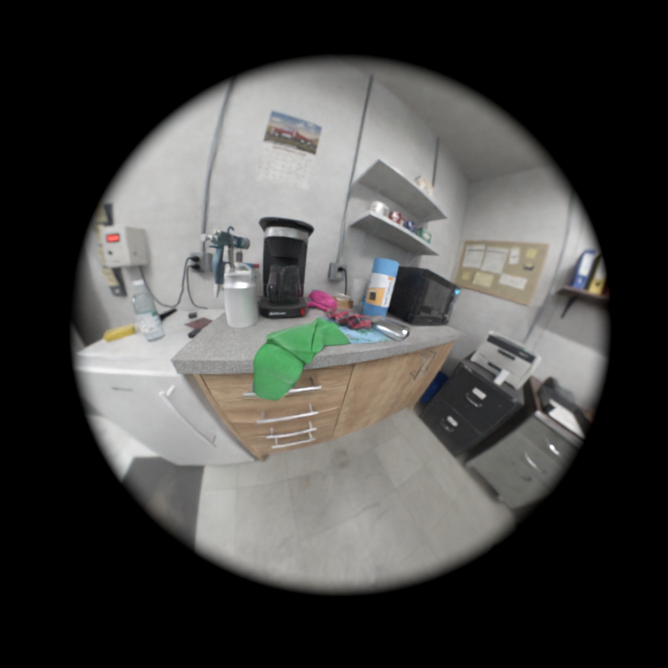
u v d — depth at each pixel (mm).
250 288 295
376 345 359
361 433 827
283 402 352
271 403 336
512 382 452
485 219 809
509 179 460
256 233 536
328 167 489
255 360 221
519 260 619
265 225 316
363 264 850
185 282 464
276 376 244
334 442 740
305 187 510
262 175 404
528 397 390
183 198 293
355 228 719
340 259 778
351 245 761
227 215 433
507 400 406
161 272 376
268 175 415
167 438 218
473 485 383
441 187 759
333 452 672
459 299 1250
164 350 218
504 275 765
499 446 358
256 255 585
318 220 625
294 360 243
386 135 447
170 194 251
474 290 1075
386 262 489
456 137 420
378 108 327
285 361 234
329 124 349
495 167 474
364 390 492
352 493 448
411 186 502
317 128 347
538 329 534
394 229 607
